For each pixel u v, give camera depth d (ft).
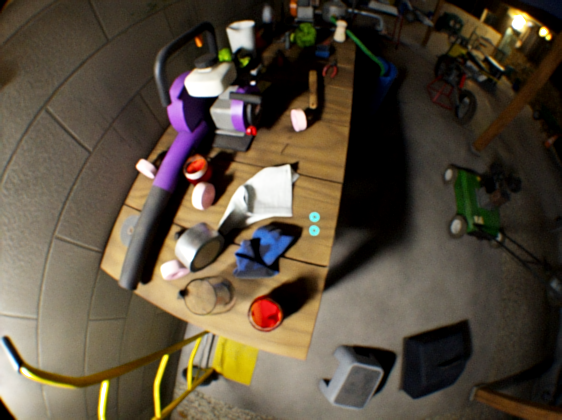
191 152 1.631
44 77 0.412
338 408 2.635
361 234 4.206
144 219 1.310
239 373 2.974
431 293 3.599
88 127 1.007
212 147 1.898
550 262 3.408
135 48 1.131
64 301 0.845
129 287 1.133
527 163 5.494
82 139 0.981
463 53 4.365
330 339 3.322
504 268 3.644
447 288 3.611
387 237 4.170
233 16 2.337
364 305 3.588
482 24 10.563
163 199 1.437
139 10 0.900
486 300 3.347
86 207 1.160
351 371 2.483
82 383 0.395
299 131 1.974
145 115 1.644
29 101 0.367
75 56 0.592
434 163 5.059
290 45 2.932
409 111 6.002
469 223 3.685
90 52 0.707
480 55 12.757
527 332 2.571
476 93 7.509
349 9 3.114
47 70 0.410
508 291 3.335
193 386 2.085
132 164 1.664
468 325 3.153
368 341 3.269
